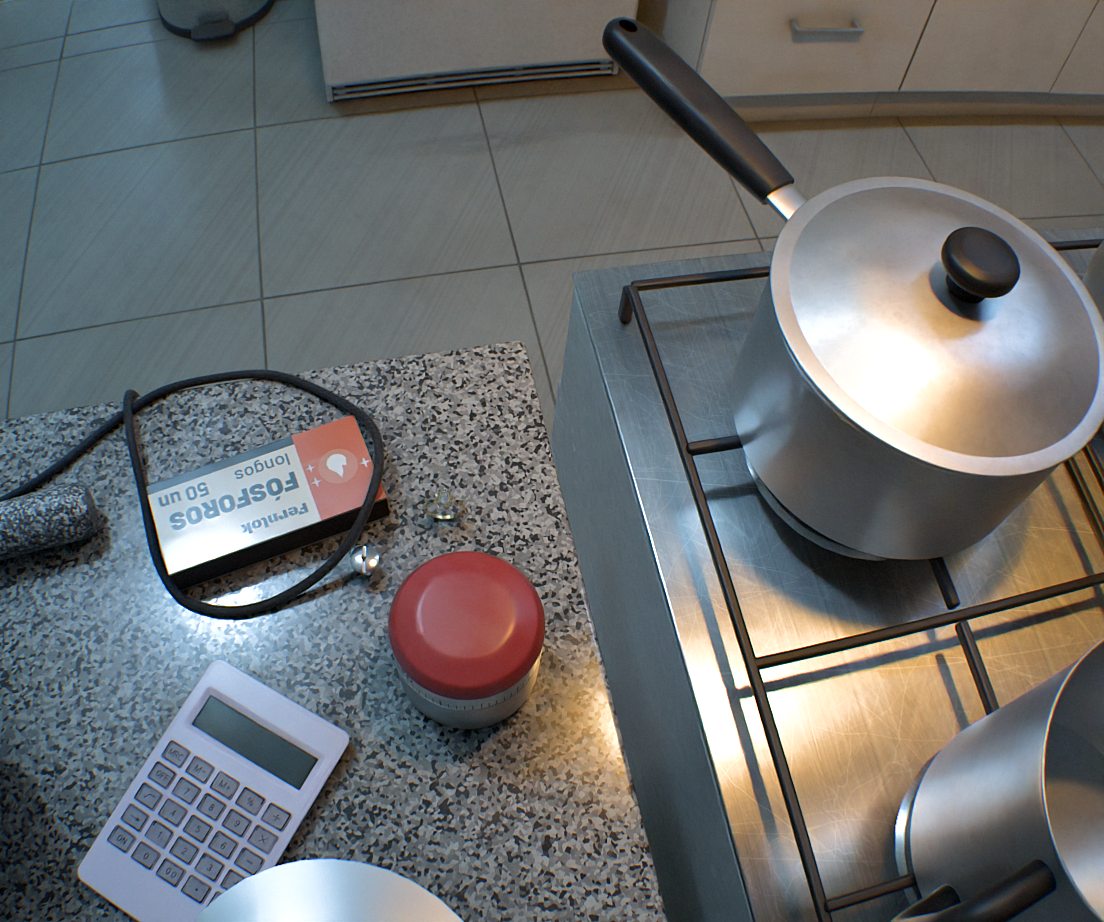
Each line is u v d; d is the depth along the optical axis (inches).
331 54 65.60
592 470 25.24
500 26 66.83
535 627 14.70
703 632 19.58
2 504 16.27
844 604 20.09
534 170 70.90
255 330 61.96
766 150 19.76
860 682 19.25
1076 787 16.67
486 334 63.05
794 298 17.17
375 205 68.09
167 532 16.59
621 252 67.54
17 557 16.90
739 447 20.34
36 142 69.87
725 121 19.85
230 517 16.84
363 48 65.83
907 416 15.98
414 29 65.41
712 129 19.80
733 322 23.60
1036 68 72.01
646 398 22.29
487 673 14.24
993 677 19.46
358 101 73.65
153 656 16.24
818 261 17.44
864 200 18.46
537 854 15.15
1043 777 12.04
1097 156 78.70
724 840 18.03
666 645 20.39
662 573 20.16
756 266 24.58
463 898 14.71
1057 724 17.29
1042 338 16.58
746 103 73.74
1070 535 21.33
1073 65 72.24
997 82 72.86
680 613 19.75
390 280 64.80
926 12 65.21
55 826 14.58
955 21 66.36
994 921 11.49
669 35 71.60
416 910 8.98
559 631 17.10
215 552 16.49
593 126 73.86
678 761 20.78
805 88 70.27
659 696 21.67
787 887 17.11
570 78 76.69
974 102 77.89
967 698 19.20
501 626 14.52
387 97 74.08
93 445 18.21
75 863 14.32
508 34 67.62
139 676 16.04
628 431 21.82
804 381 16.76
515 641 14.46
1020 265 17.44
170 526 16.66
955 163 75.71
